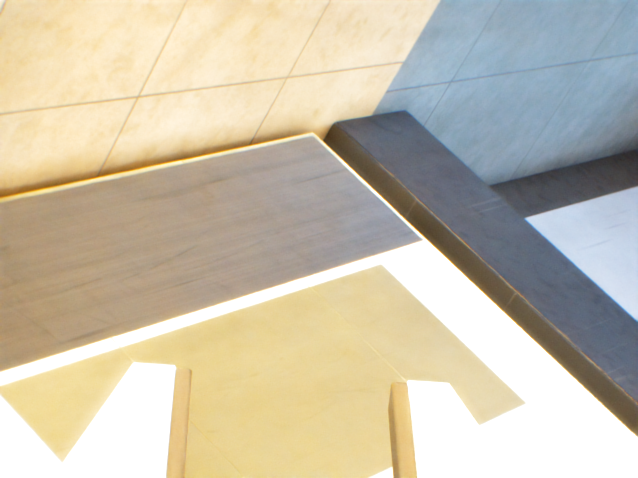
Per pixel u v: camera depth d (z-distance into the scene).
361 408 2.377
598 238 3.692
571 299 2.861
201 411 2.219
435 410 0.211
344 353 2.453
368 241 2.695
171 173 2.583
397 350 2.517
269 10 2.533
